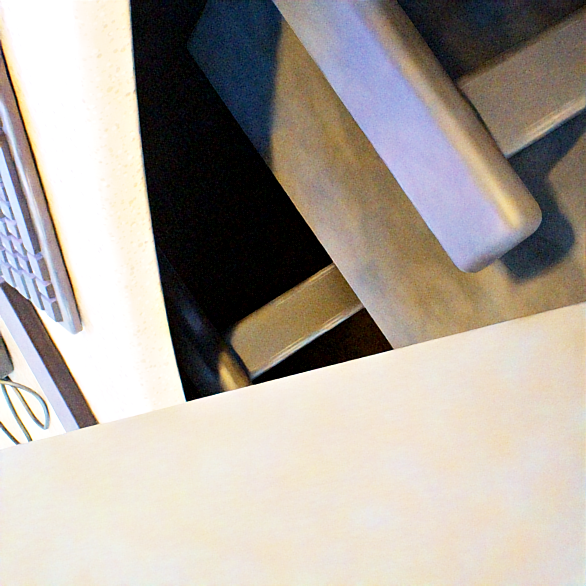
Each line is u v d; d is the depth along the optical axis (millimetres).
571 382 55
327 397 59
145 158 1865
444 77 720
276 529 50
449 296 1140
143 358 1015
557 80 782
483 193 716
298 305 1284
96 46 769
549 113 773
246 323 1259
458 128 714
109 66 790
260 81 1201
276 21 1123
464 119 716
